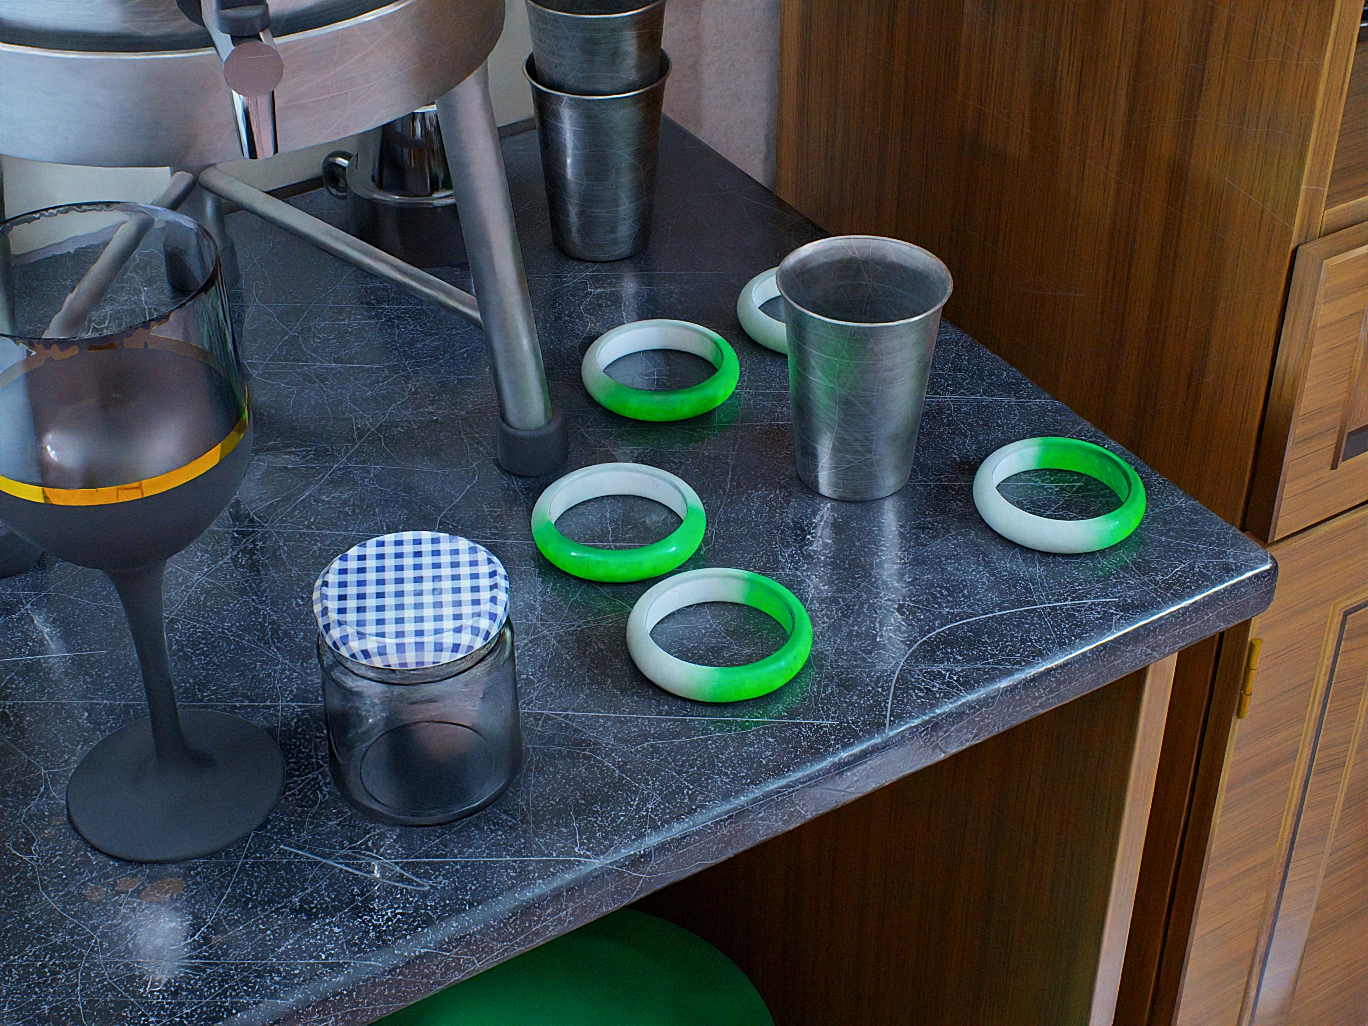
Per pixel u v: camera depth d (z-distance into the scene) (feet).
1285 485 3.375
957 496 3.061
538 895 2.468
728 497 3.058
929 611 2.858
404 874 2.481
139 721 2.669
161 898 2.451
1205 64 3.213
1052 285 3.696
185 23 2.452
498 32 2.782
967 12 3.655
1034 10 3.506
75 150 2.504
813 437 3.004
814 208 4.264
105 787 2.572
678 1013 3.977
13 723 2.683
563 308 3.461
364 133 3.505
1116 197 3.481
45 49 2.445
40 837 2.527
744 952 4.698
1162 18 3.259
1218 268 3.330
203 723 2.663
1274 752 3.785
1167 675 3.161
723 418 3.215
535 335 3.005
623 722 2.686
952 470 3.110
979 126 3.728
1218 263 3.327
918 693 2.729
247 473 3.103
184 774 2.557
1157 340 3.508
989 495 2.984
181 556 2.950
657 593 2.810
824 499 3.055
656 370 3.318
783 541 2.978
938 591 2.891
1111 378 3.640
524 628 2.829
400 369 3.319
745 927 4.650
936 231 3.936
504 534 2.989
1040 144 3.602
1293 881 4.116
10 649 2.795
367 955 2.386
